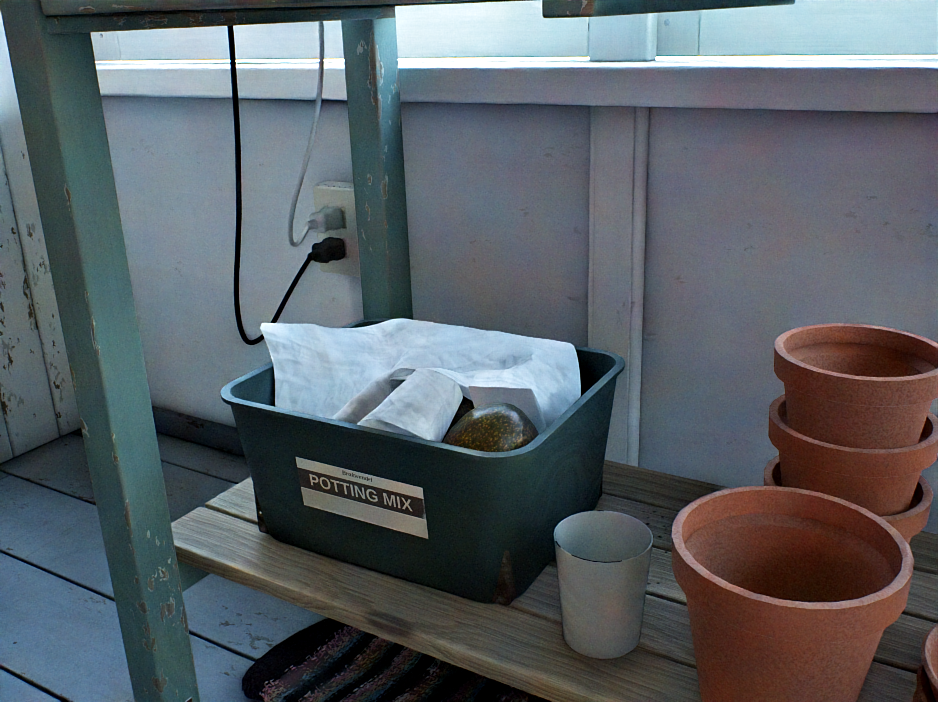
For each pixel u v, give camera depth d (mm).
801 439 684
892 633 721
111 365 782
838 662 571
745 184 964
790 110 919
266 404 890
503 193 1117
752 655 580
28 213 1485
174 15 765
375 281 1117
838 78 831
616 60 985
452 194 1156
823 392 661
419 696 916
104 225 755
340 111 1206
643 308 1069
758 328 1005
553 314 1134
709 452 1082
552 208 1089
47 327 1545
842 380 649
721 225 991
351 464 780
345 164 1228
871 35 878
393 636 758
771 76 860
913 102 806
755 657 579
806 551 670
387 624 757
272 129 1275
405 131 1163
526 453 703
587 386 912
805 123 915
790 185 941
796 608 544
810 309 970
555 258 1108
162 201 1436
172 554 874
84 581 1186
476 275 1175
